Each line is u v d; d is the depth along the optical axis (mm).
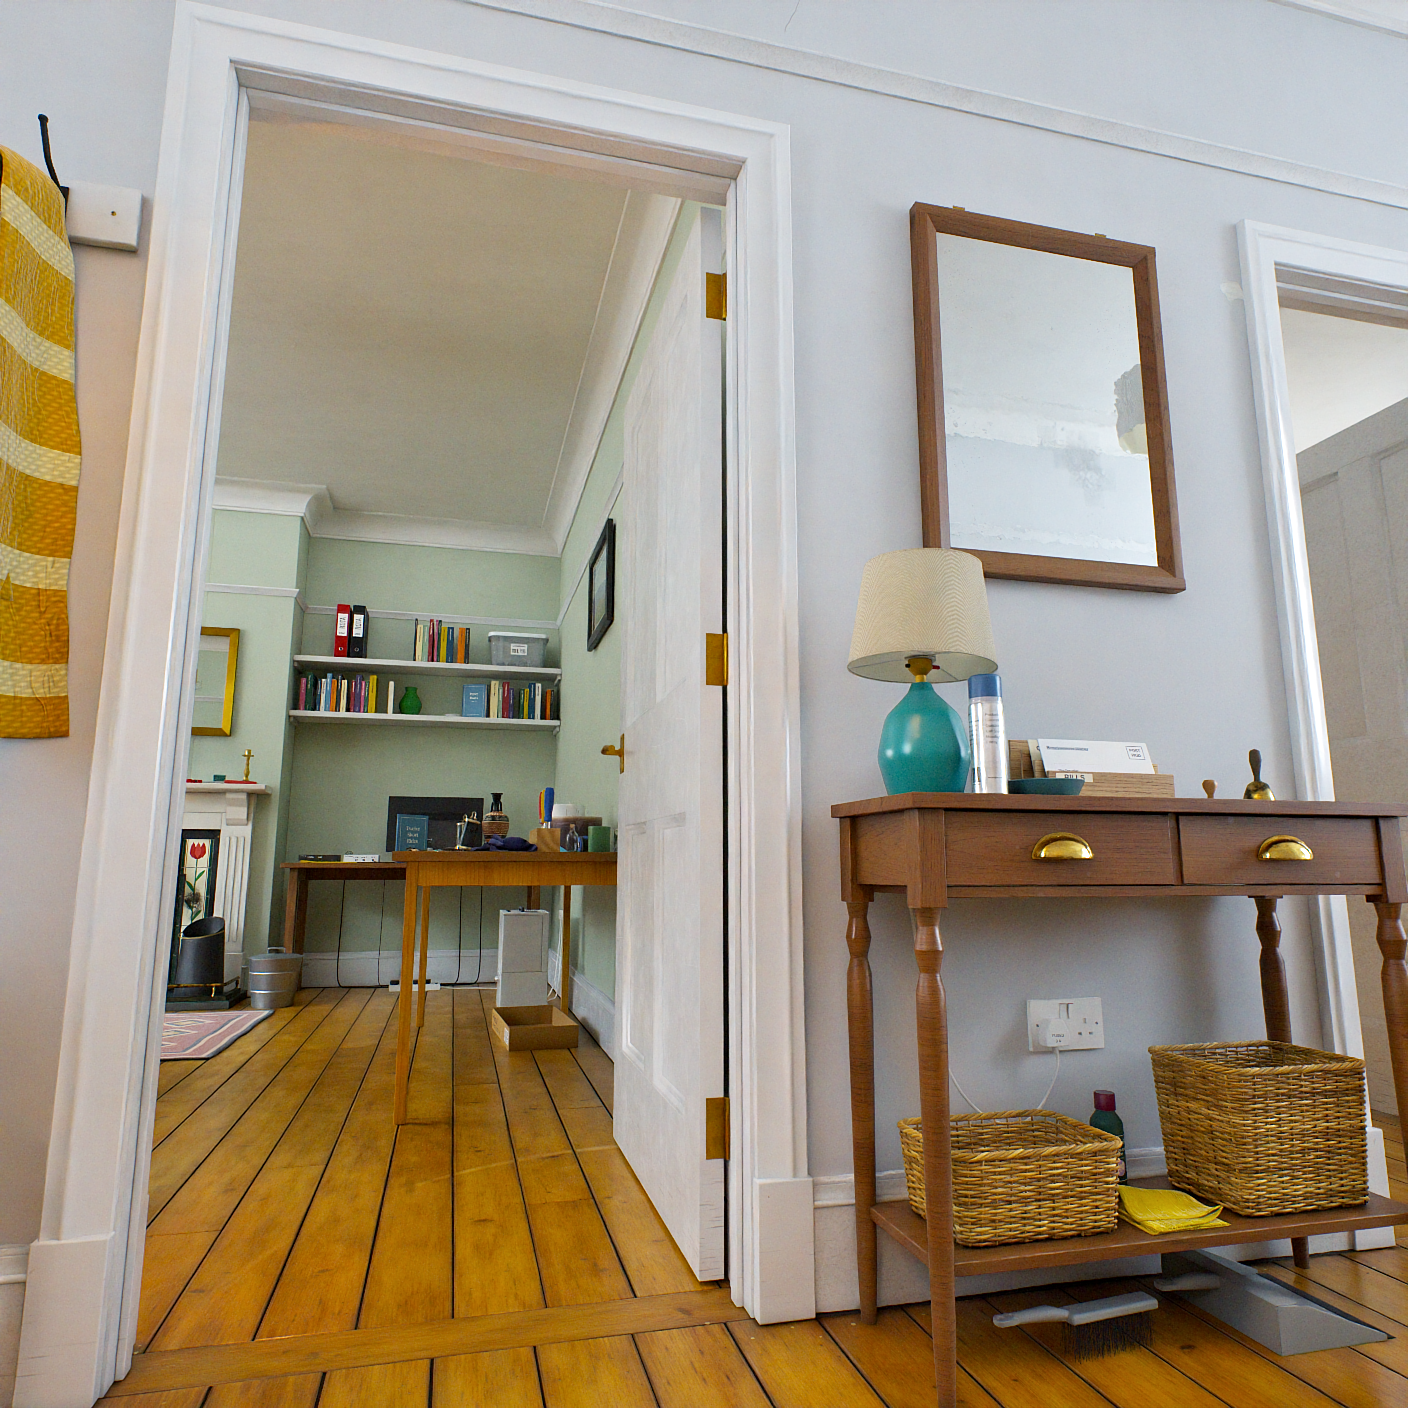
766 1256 1464
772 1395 1258
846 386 1794
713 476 1834
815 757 1653
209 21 1576
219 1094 2924
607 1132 2508
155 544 1426
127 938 1333
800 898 1581
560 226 3290
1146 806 1420
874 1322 1456
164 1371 1317
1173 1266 1566
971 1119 1529
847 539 1740
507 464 5232
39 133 1498
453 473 5352
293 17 1638
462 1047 3692
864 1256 1467
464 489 5579
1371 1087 2728
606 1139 2443
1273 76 2229
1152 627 1879
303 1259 1693
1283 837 1493
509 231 3317
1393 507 2747
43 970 1312
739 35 1836
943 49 1990
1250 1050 1686
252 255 3448
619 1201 1989
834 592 1715
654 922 2058
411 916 2675
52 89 1515
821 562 1719
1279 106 2217
